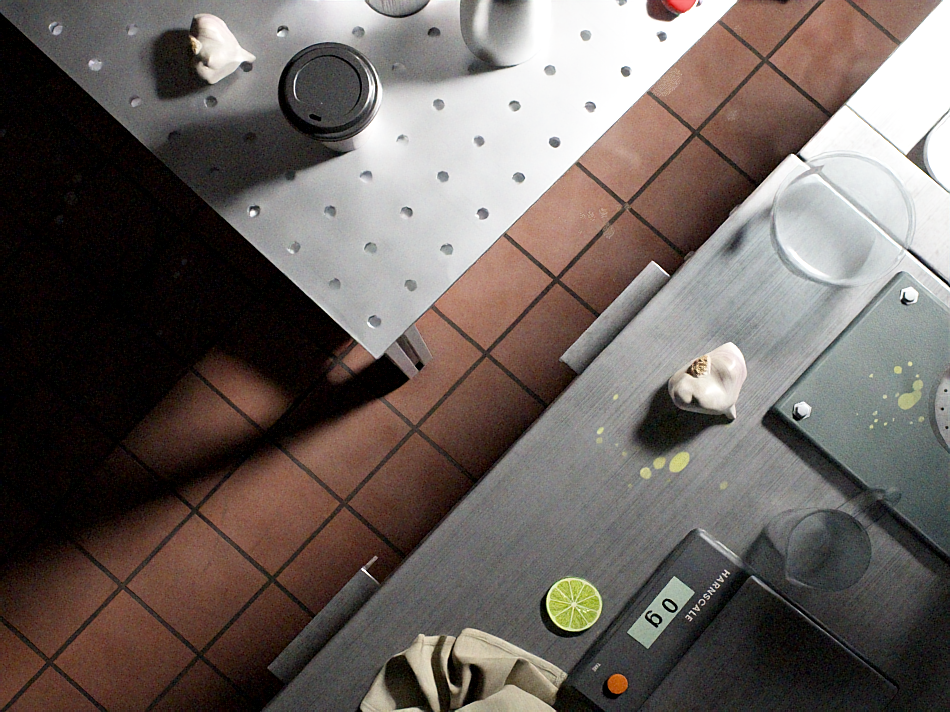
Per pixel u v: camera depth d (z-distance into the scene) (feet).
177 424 7.161
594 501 4.199
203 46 4.722
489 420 7.164
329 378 7.176
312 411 7.166
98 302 7.198
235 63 4.780
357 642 4.173
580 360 4.580
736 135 7.253
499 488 4.201
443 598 4.181
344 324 4.824
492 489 4.200
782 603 4.070
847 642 4.114
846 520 4.196
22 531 7.128
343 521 7.133
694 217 7.228
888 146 4.264
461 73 4.876
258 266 7.210
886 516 4.197
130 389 7.171
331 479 7.145
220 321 7.193
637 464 4.205
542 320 7.195
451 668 4.131
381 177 4.854
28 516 7.132
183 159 4.857
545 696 4.137
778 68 7.275
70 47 4.880
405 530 7.130
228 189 4.851
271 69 4.876
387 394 7.171
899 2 7.296
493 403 7.169
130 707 7.076
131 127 4.864
